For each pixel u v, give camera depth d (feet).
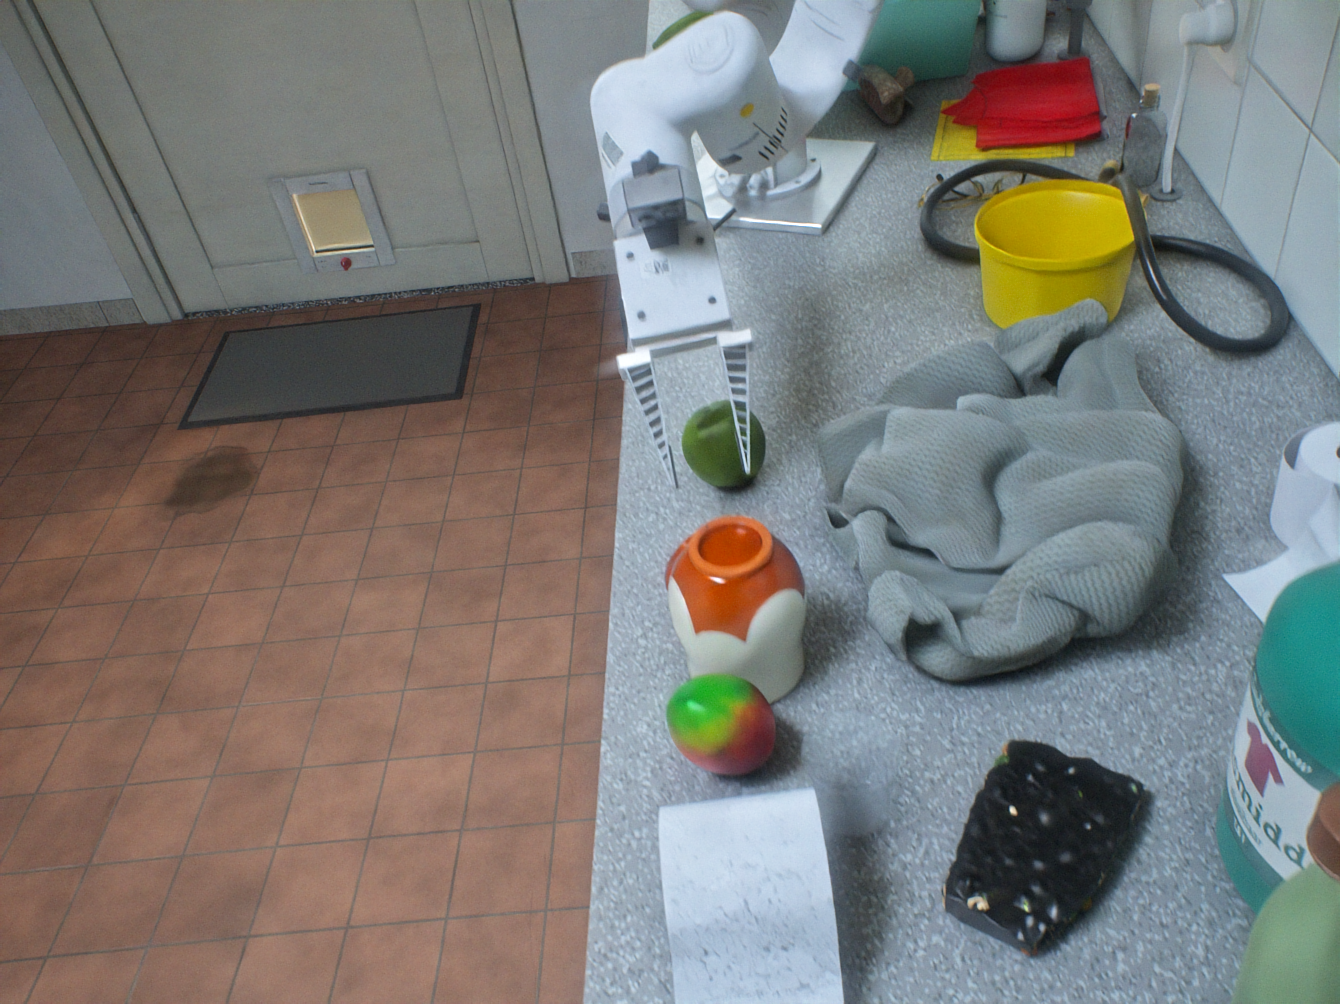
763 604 2.622
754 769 2.606
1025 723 2.694
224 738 6.991
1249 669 2.734
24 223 10.189
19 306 10.695
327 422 9.264
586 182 9.905
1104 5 5.295
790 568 2.683
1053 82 4.970
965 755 2.650
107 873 6.406
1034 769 2.525
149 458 9.187
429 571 7.840
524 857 6.129
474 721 6.840
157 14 9.153
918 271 4.159
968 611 2.827
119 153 9.800
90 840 6.580
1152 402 3.472
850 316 4.006
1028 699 2.742
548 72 9.332
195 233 10.242
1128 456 3.018
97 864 6.457
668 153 3.064
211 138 9.749
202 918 6.123
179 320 10.712
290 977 5.815
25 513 8.852
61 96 9.456
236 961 5.919
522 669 7.090
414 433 9.016
